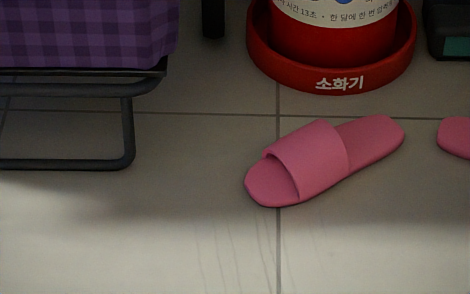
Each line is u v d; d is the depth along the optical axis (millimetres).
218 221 1086
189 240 1067
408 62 1262
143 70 1063
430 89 1236
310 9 1186
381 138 1156
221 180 1128
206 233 1074
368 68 1210
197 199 1108
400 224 1084
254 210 1097
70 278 1032
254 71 1259
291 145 1109
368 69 1210
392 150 1153
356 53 1223
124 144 1112
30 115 1202
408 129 1187
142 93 1066
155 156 1154
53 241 1066
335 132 1110
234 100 1221
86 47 1042
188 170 1139
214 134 1180
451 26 1242
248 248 1060
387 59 1220
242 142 1171
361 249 1059
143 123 1193
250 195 1104
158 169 1140
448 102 1220
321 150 1101
